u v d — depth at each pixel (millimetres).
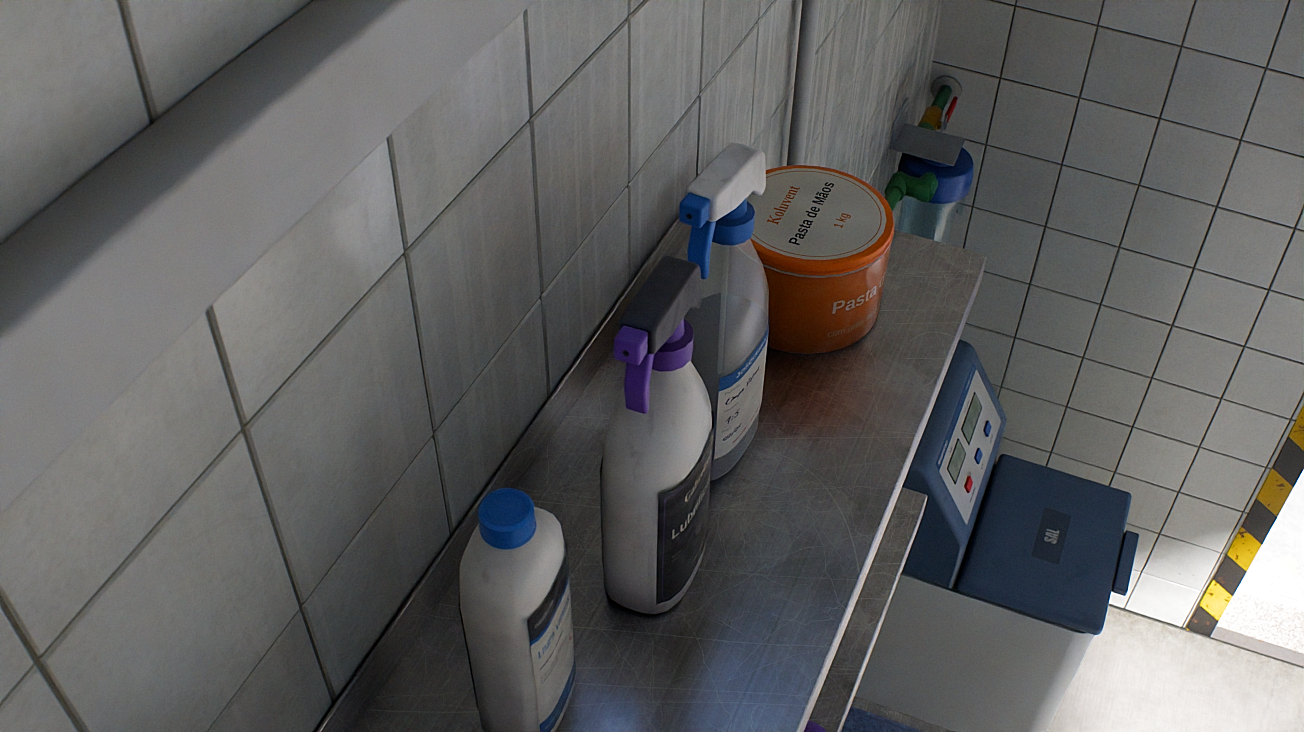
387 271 695
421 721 812
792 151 1429
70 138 441
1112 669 2940
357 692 795
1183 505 2777
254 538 639
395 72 563
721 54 1132
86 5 429
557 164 864
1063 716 2847
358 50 530
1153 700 2877
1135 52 2156
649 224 1084
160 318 459
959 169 2137
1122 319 2529
